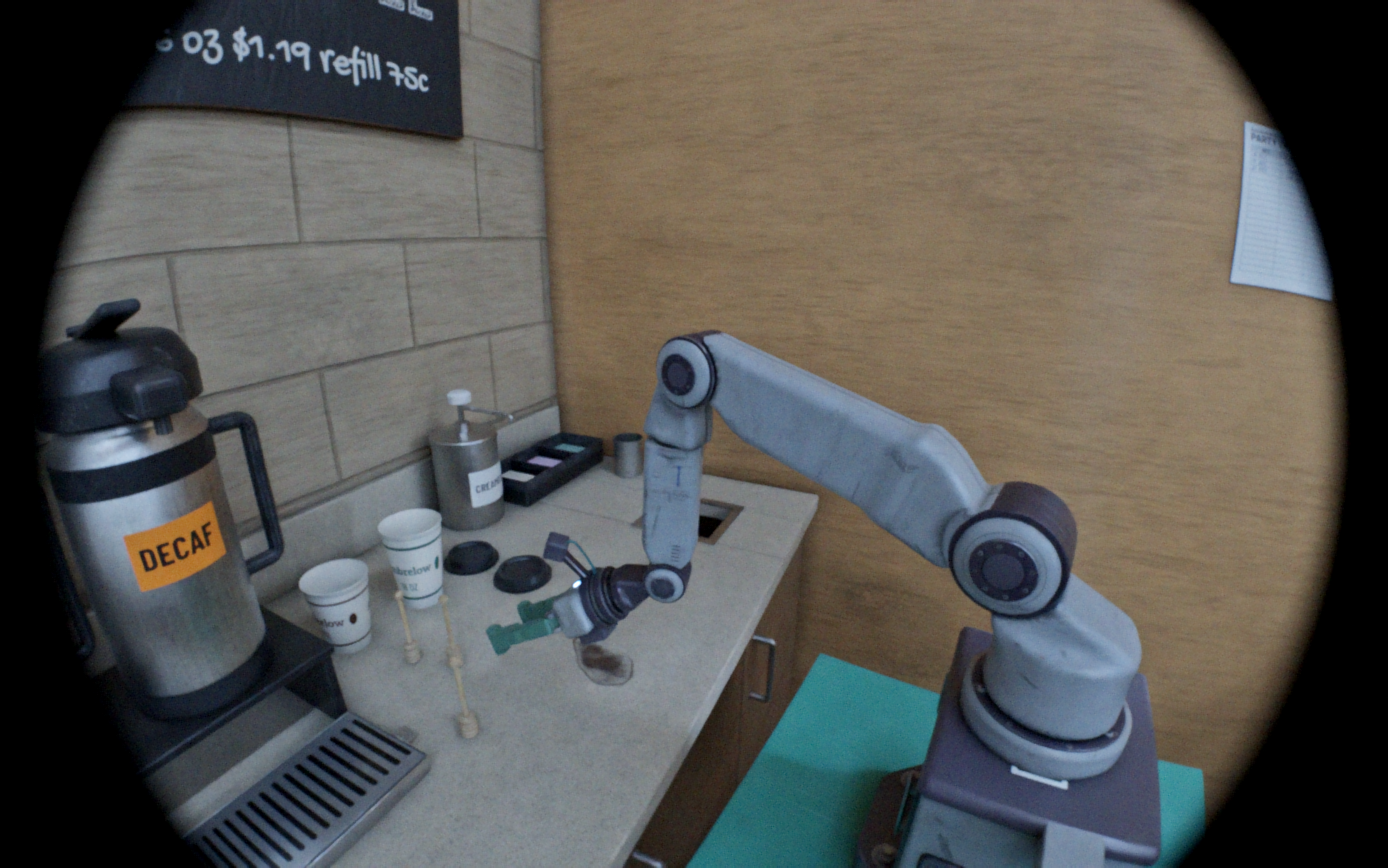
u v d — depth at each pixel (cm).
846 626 135.8
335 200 87.9
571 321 143.2
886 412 43.7
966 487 38.9
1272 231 80.1
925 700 70.6
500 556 100.7
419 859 48.1
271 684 53.6
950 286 106.0
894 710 69.2
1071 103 89.0
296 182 81.2
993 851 34.8
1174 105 82.1
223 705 49.3
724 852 51.7
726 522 113.4
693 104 115.7
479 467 106.7
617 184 127.7
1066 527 36.7
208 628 47.8
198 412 49.3
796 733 66.0
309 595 70.1
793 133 109.5
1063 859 29.7
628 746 62.5
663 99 117.9
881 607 130.6
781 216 115.1
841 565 131.8
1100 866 28.7
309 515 89.6
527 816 53.5
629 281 133.4
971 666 43.4
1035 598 35.7
